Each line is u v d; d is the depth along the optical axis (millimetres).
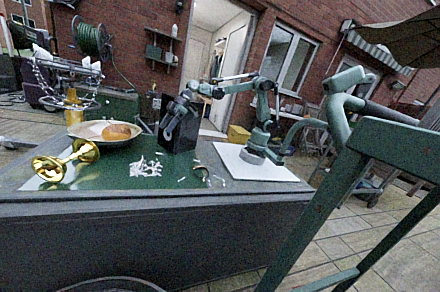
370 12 2733
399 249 1326
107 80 2006
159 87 2229
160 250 532
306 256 1033
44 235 373
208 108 4082
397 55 2665
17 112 1816
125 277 429
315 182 2134
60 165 380
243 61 2636
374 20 2829
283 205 642
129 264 515
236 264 757
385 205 2031
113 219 410
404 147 153
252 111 2891
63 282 460
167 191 474
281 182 711
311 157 3201
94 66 1025
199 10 3561
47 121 1801
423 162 141
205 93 561
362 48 2780
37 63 853
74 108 1036
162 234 500
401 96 4745
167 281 633
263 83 608
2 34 6426
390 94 3925
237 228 619
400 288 993
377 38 2326
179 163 636
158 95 2140
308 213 242
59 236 387
